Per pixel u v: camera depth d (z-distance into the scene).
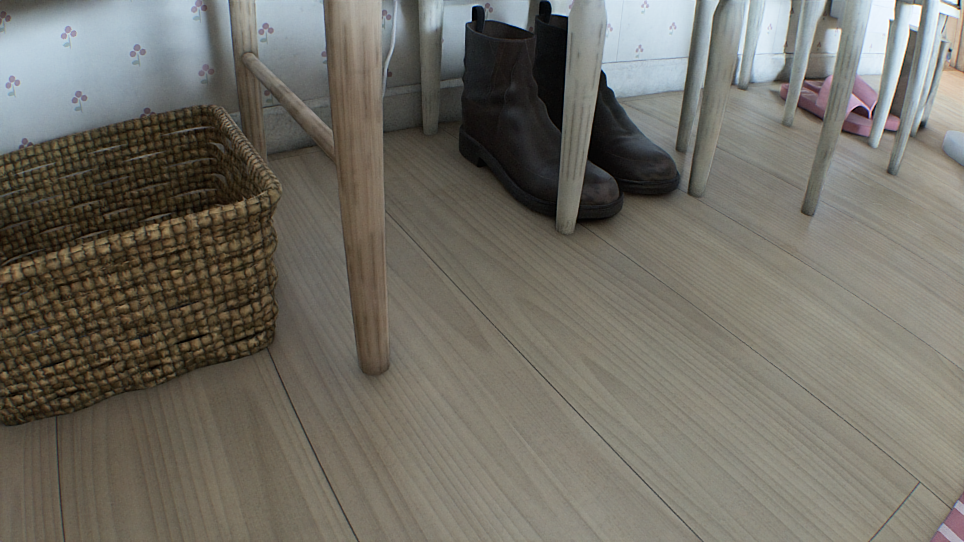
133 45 0.693
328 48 0.353
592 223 0.719
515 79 0.753
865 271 0.655
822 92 1.147
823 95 1.144
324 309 0.560
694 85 0.870
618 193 0.721
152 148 0.597
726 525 0.374
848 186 0.868
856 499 0.385
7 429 0.399
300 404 0.457
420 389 0.478
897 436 0.435
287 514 0.373
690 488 0.401
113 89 0.706
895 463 0.410
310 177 0.799
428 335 0.535
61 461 0.384
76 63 0.661
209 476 0.392
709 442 0.437
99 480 0.376
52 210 0.554
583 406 0.468
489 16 0.945
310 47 0.824
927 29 0.782
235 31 0.659
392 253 0.646
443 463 0.417
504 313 0.566
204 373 0.478
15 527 0.327
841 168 0.932
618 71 1.127
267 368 0.489
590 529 0.374
